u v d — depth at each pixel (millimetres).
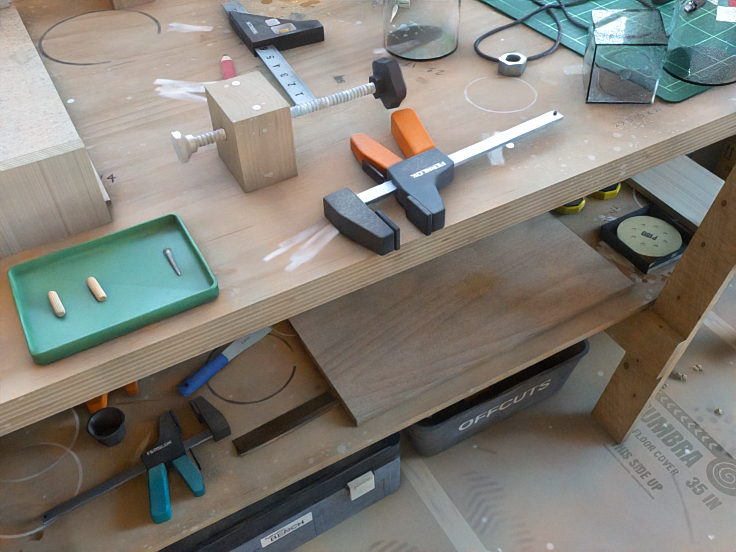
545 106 858
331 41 985
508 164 779
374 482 1368
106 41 998
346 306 1368
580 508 1419
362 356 1282
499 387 1621
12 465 1165
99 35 1011
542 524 1398
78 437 1199
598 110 849
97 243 687
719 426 1544
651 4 1029
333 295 689
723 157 2094
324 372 1259
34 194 668
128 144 822
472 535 1385
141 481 1139
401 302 1372
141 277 663
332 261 678
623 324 1431
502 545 1370
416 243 702
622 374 1479
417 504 1433
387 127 834
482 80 903
